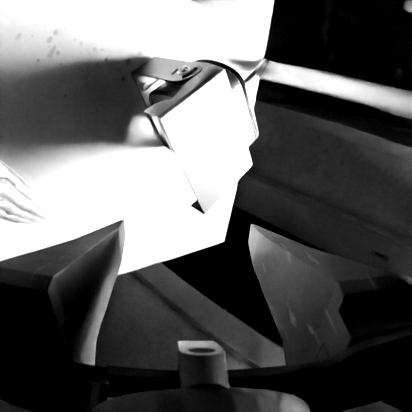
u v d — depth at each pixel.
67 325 0.082
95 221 0.273
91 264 0.104
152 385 0.068
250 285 2.534
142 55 0.259
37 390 0.067
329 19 2.204
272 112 1.598
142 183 0.300
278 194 1.529
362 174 1.324
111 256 0.126
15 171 0.208
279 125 1.581
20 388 0.065
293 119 1.526
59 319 0.076
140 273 0.737
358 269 0.095
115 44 0.238
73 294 0.088
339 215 1.342
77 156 0.244
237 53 0.336
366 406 0.423
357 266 0.098
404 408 1.623
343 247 1.325
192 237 0.374
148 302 0.667
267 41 1.786
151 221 0.321
